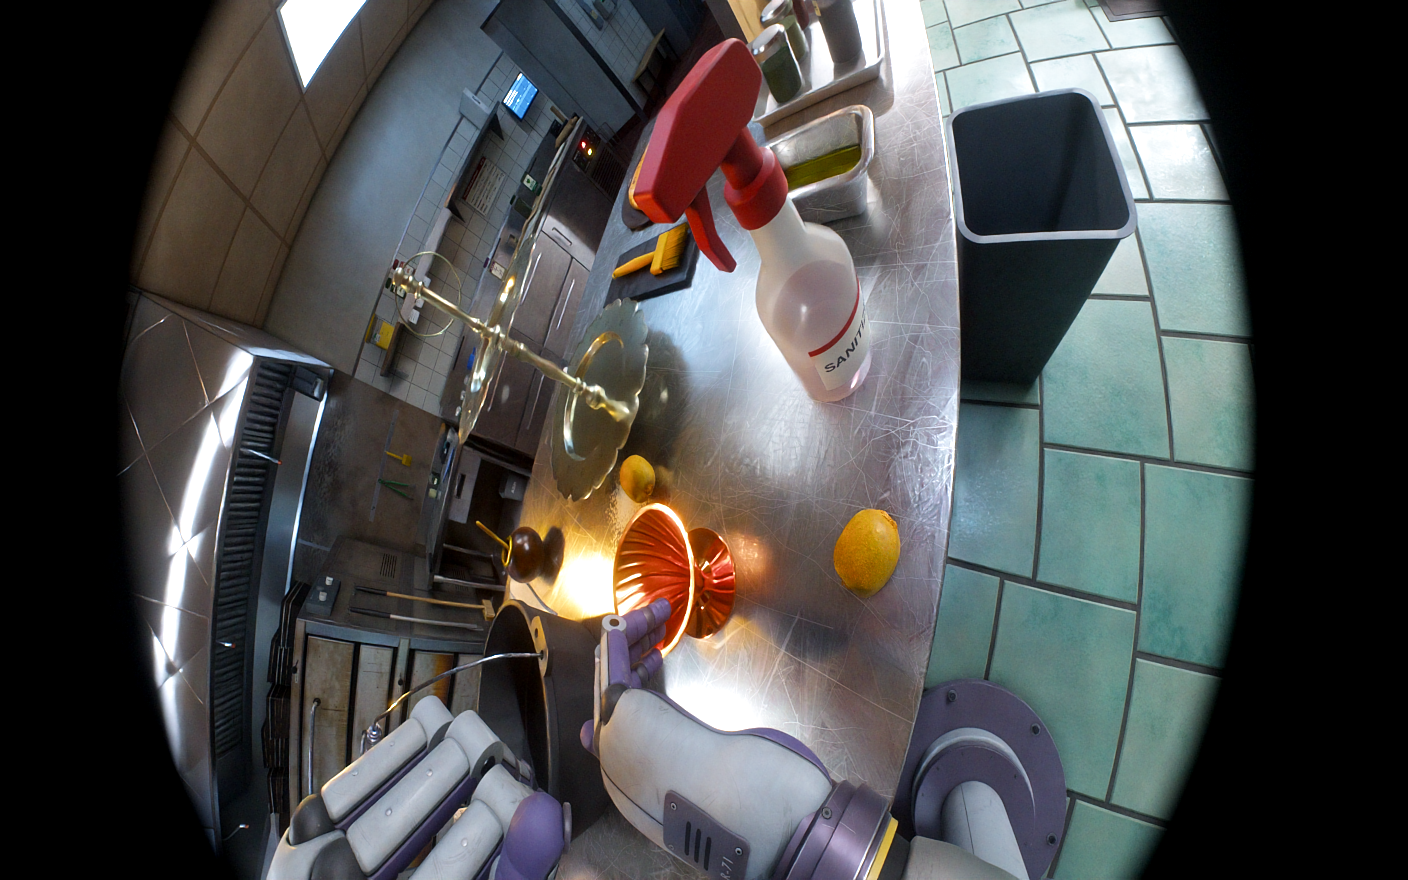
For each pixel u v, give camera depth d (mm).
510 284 427
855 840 69
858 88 357
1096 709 390
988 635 643
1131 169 485
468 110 2128
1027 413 696
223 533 616
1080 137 355
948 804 484
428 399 2282
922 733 657
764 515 310
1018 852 286
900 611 205
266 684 1186
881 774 176
